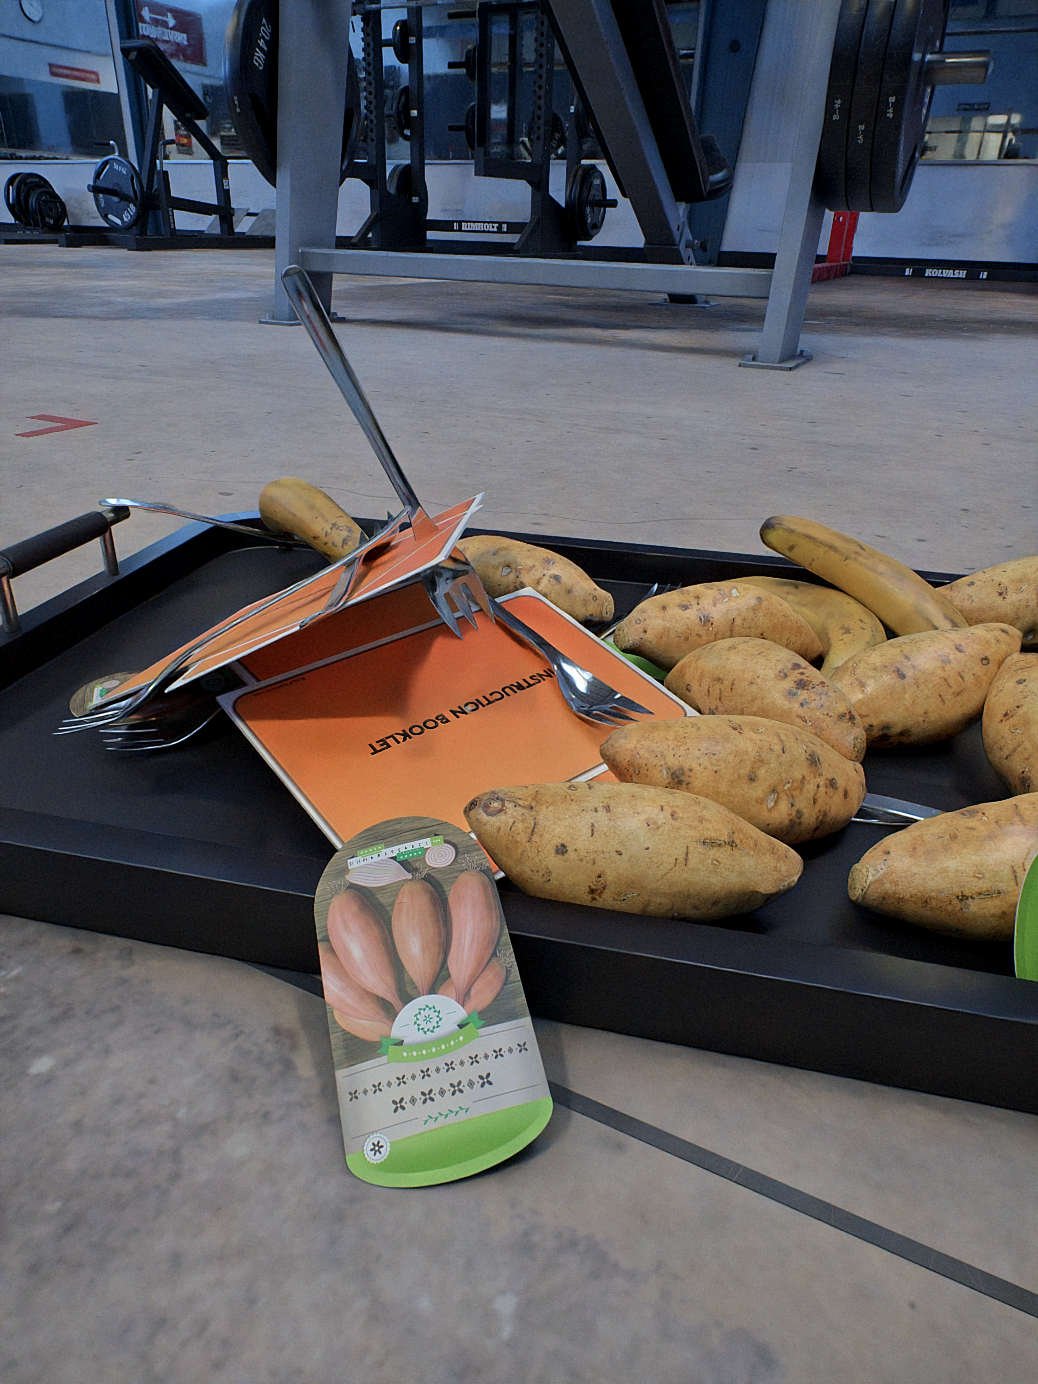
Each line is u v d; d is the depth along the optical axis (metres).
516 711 0.408
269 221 7.103
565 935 0.284
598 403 1.337
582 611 0.527
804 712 0.380
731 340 2.137
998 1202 0.247
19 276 3.471
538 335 2.124
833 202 1.678
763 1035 0.281
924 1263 0.232
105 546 0.542
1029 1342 0.216
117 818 0.371
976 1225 0.242
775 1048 0.282
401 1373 0.207
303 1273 0.226
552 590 0.526
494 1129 0.251
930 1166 0.256
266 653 0.422
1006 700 0.391
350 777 0.365
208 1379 0.205
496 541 0.544
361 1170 0.249
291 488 0.570
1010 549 0.765
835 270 5.067
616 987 0.285
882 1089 0.279
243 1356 0.209
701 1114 0.270
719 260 6.180
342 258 2.117
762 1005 0.275
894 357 1.927
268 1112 0.266
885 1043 0.271
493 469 0.964
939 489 0.938
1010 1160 0.259
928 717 0.414
